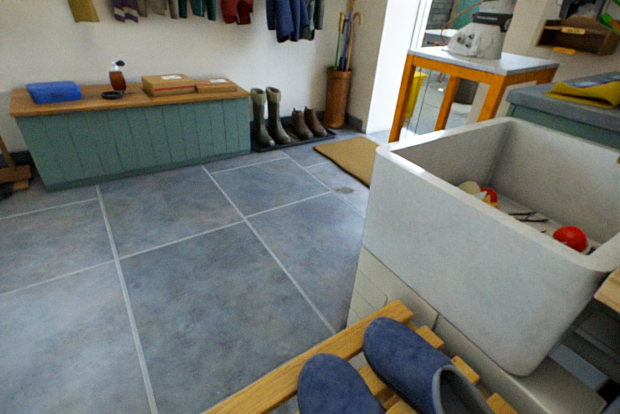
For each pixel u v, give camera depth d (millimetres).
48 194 1868
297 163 2424
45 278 1379
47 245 1537
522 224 479
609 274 415
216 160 2354
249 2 2182
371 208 717
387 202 669
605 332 784
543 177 872
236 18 2299
